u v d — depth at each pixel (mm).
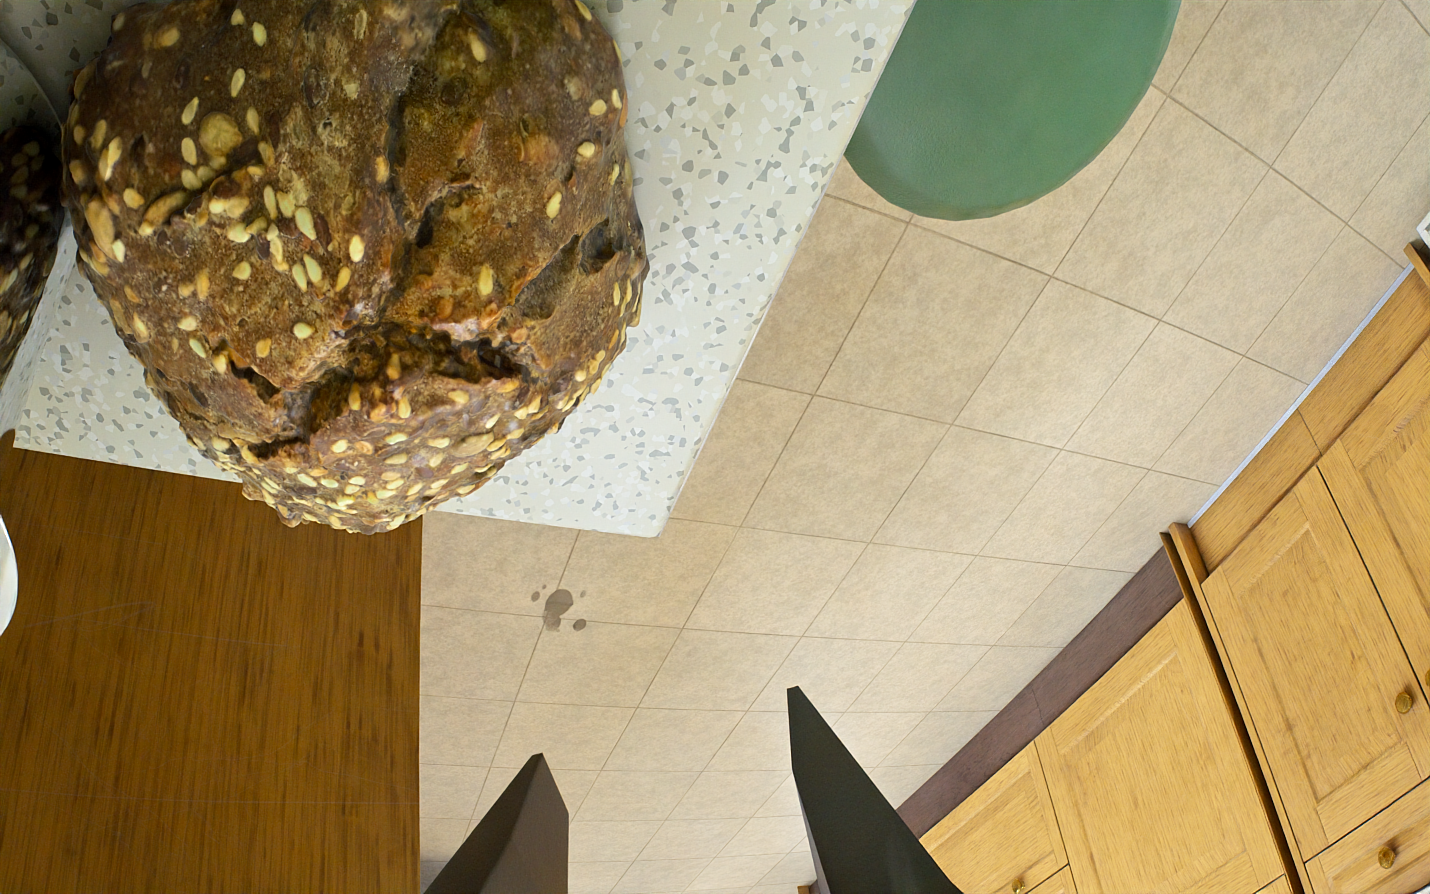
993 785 2454
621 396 226
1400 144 1276
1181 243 1355
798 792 87
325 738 475
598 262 166
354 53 129
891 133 537
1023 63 512
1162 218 1309
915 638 2102
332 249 135
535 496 246
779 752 2409
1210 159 1240
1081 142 564
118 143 129
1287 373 1674
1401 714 1398
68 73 138
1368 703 1469
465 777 2171
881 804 80
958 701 2428
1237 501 1884
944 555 1865
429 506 186
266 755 455
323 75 129
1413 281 1496
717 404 235
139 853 397
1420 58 1153
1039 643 2283
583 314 167
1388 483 1476
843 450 1554
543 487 244
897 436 1556
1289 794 1607
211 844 417
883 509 1702
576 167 153
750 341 223
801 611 1904
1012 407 1564
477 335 153
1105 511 1886
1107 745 2085
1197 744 1835
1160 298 1438
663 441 240
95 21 134
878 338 1380
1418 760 1353
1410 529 1424
